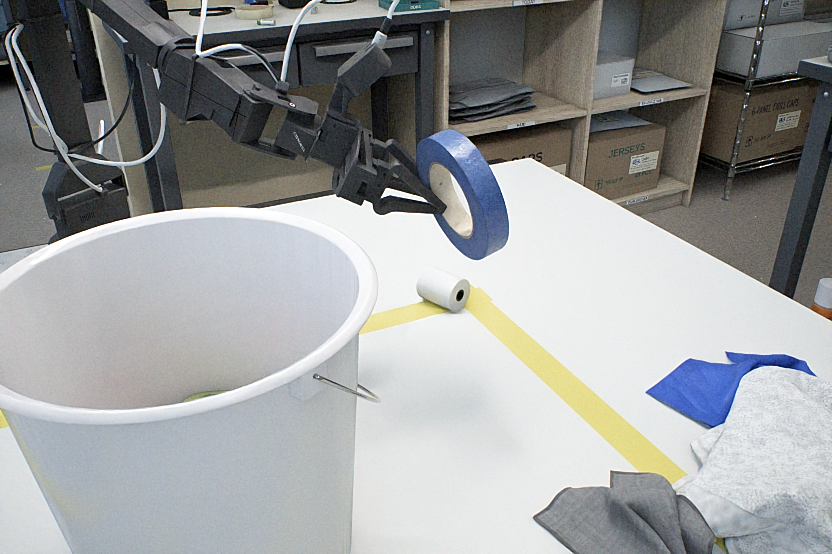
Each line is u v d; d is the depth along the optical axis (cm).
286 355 66.0
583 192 132.5
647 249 112.2
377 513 66.5
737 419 70.8
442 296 95.1
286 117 70.1
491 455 72.9
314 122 72.2
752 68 286.0
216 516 45.2
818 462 64.7
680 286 102.1
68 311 57.5
